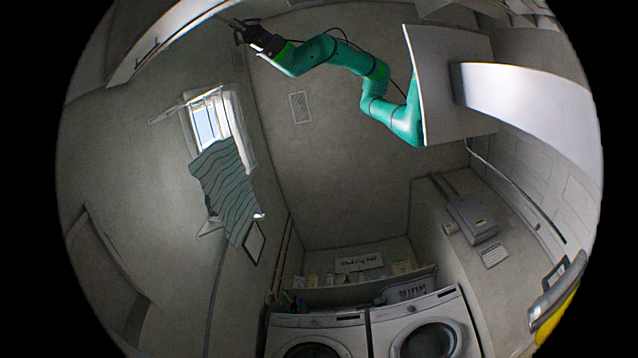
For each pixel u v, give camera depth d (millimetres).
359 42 1610
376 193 2339
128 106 386
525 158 1013
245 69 1644
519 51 656
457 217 1424
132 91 392
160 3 145
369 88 871
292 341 858
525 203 1039
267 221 1773
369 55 705
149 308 232
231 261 1042
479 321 606
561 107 66
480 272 904
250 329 906
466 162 2149
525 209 1026
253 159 1707
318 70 1750
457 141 2030
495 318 512
